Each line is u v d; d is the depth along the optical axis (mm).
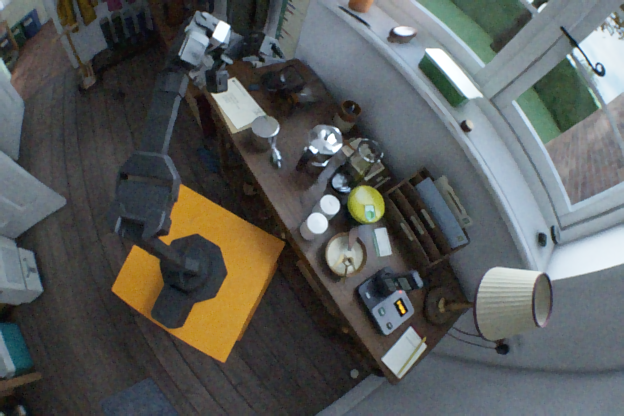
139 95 1512
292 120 789
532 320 341
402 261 736
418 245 692
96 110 1380
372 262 710
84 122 1326
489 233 601
